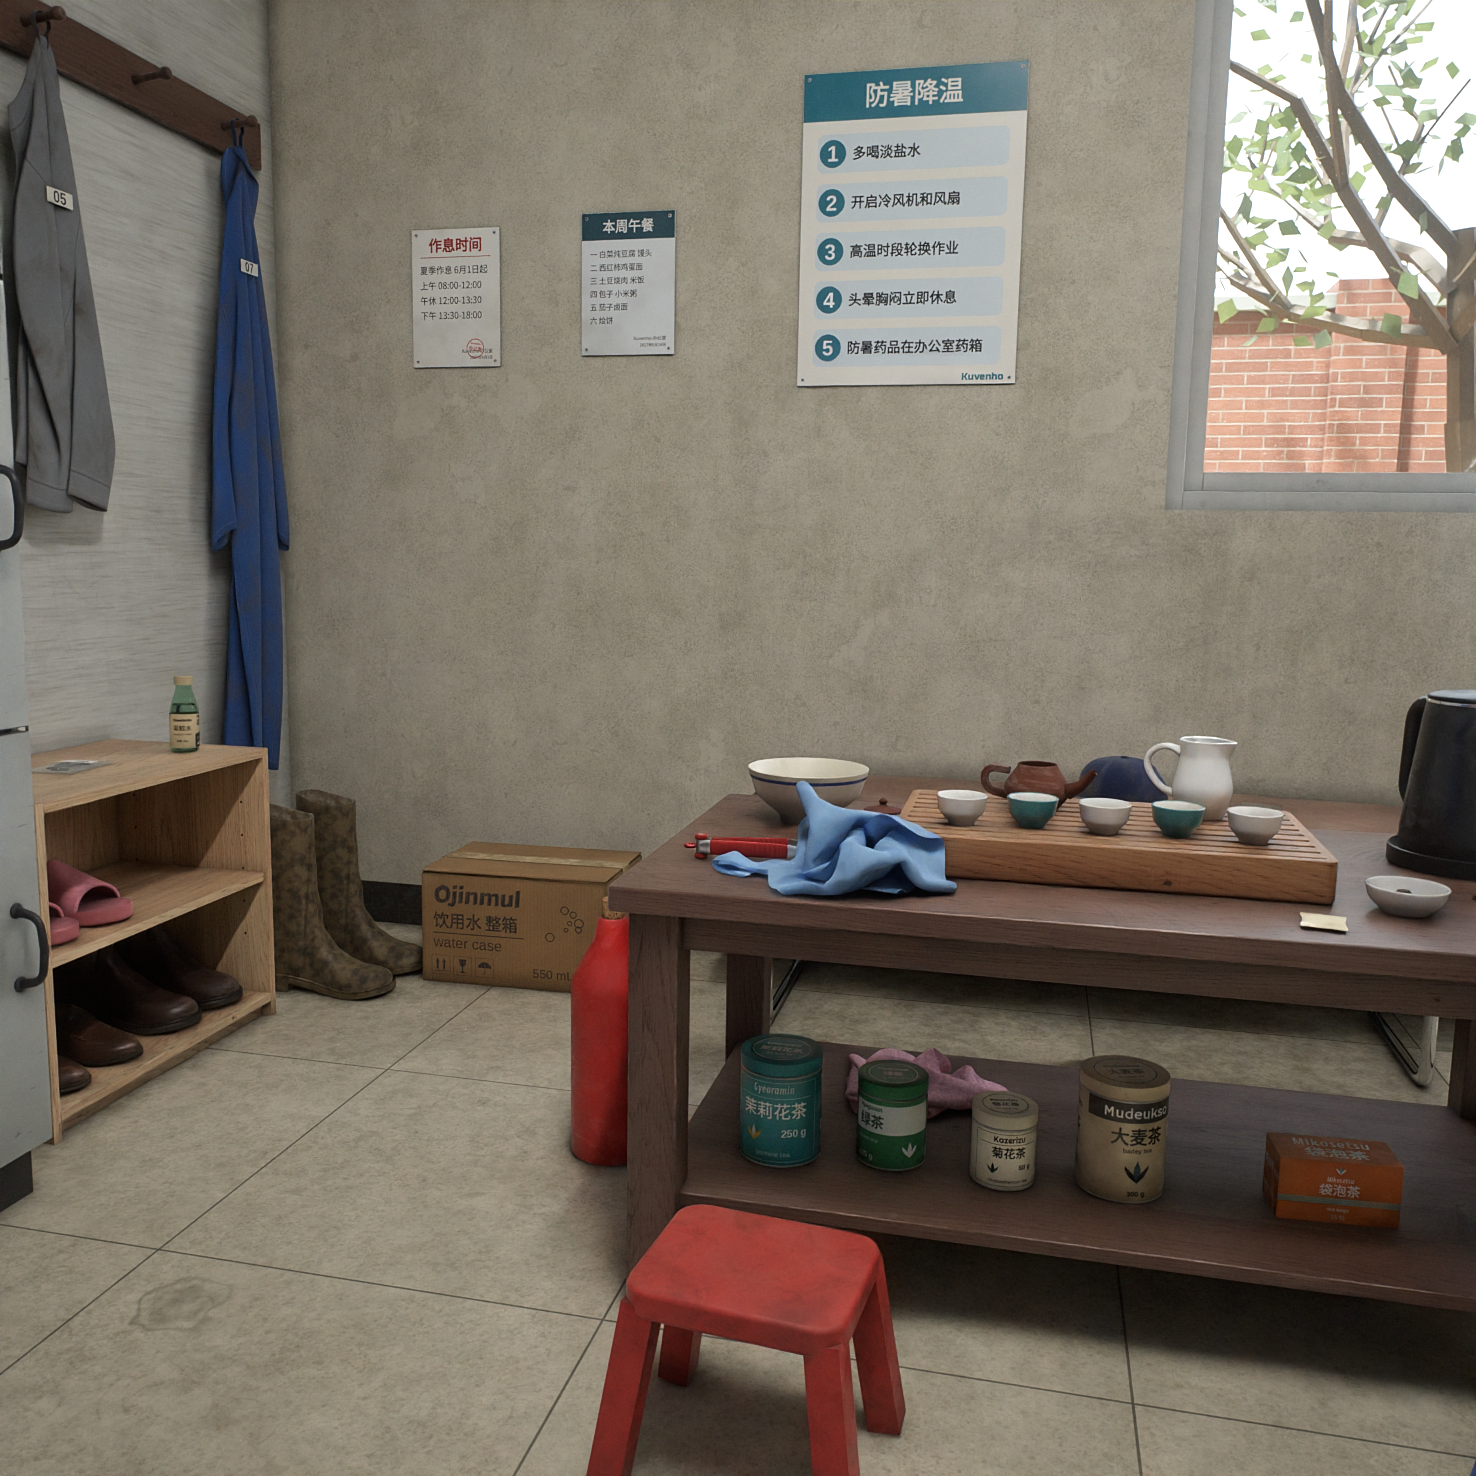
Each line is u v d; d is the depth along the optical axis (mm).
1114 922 1352
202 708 2759
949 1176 1584
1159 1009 2588
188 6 2607
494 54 2762
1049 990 2690
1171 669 2608
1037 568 2643
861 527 2713
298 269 2928
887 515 2698
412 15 2792
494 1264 1624
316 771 3083
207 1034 2273
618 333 2773
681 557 2811
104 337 2420
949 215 2588
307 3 2842
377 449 2940
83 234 2274
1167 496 2624
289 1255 1636
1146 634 2611
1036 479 2621
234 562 2743
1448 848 1575
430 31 2787
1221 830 1579
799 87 2628
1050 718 2675
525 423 2852
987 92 2542
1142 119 2490
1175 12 2453
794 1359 1443
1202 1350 1473
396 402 2915
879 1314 1288
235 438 2712
